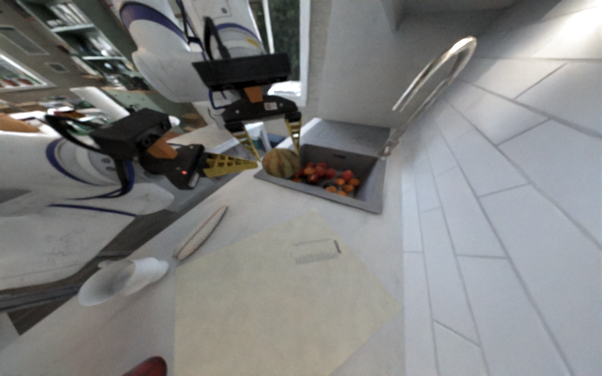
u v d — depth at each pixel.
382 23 0.497
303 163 0.800
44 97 2.245
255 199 0.414
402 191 0.431
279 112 0.238
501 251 0.156
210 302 0.241
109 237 0.221
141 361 0.195
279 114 0.247
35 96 2.183
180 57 0.241
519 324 0.122
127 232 1.160
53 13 1.577
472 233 0.192
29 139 0.141
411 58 0.545
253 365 0.191
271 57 0.151
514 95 0.235
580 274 0.108
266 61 0.152
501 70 0.290
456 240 0.208
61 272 0.176
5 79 1.968
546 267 0.124
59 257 0.174
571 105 0.161
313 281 0.263
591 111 0.144
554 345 0.105
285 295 0.248
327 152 0.662
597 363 0.089
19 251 0.154
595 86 0.150
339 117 0.885
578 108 0.155
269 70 0.157
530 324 0.118
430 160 0.372
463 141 0.293
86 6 1.253
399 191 0.437
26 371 0.189
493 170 0.207
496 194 0.188
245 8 0.173
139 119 0.155
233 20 0.164
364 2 0.472
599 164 0.124
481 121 0.274
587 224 0.115
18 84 2.102
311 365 0.192
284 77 0.170
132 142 0.131
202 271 0.276
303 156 0.742
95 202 0.210
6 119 0.706
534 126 0.186
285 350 0.201
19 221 0.167
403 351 0.201
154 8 0.222
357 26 0.525
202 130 0.847
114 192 0.218
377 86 0.666
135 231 1.166
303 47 1.025
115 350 0.202
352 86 0.705
